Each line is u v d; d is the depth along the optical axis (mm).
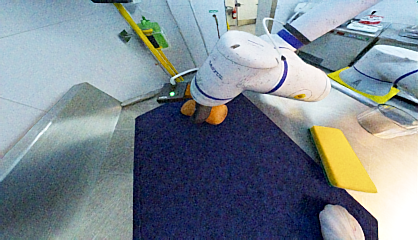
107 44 431
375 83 486
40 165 144
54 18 279
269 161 216
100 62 358
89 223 155
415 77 359
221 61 123
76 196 161
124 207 167
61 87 230
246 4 3880
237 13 3885
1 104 155
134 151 225
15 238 111
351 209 168
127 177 195
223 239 145
